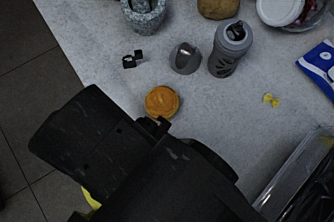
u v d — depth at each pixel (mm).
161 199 140
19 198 1471
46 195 1476
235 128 676
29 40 1705
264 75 711
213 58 652
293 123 680
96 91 217
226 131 674
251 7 761
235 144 666
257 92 700
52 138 199
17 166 1513
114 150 194
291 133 674
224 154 660
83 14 751
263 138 670
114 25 744
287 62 721
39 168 1511
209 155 157
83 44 729
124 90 698
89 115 202
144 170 153
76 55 721
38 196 1475
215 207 141
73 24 743
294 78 710
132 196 145
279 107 690
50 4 758
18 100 1607
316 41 737
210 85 703
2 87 1627
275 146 665
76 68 712
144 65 715
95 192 210
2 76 1644
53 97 1614
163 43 732
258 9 675
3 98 1610
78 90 1626
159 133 341
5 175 1500
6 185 1487
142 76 708
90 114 202
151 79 706
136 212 140
